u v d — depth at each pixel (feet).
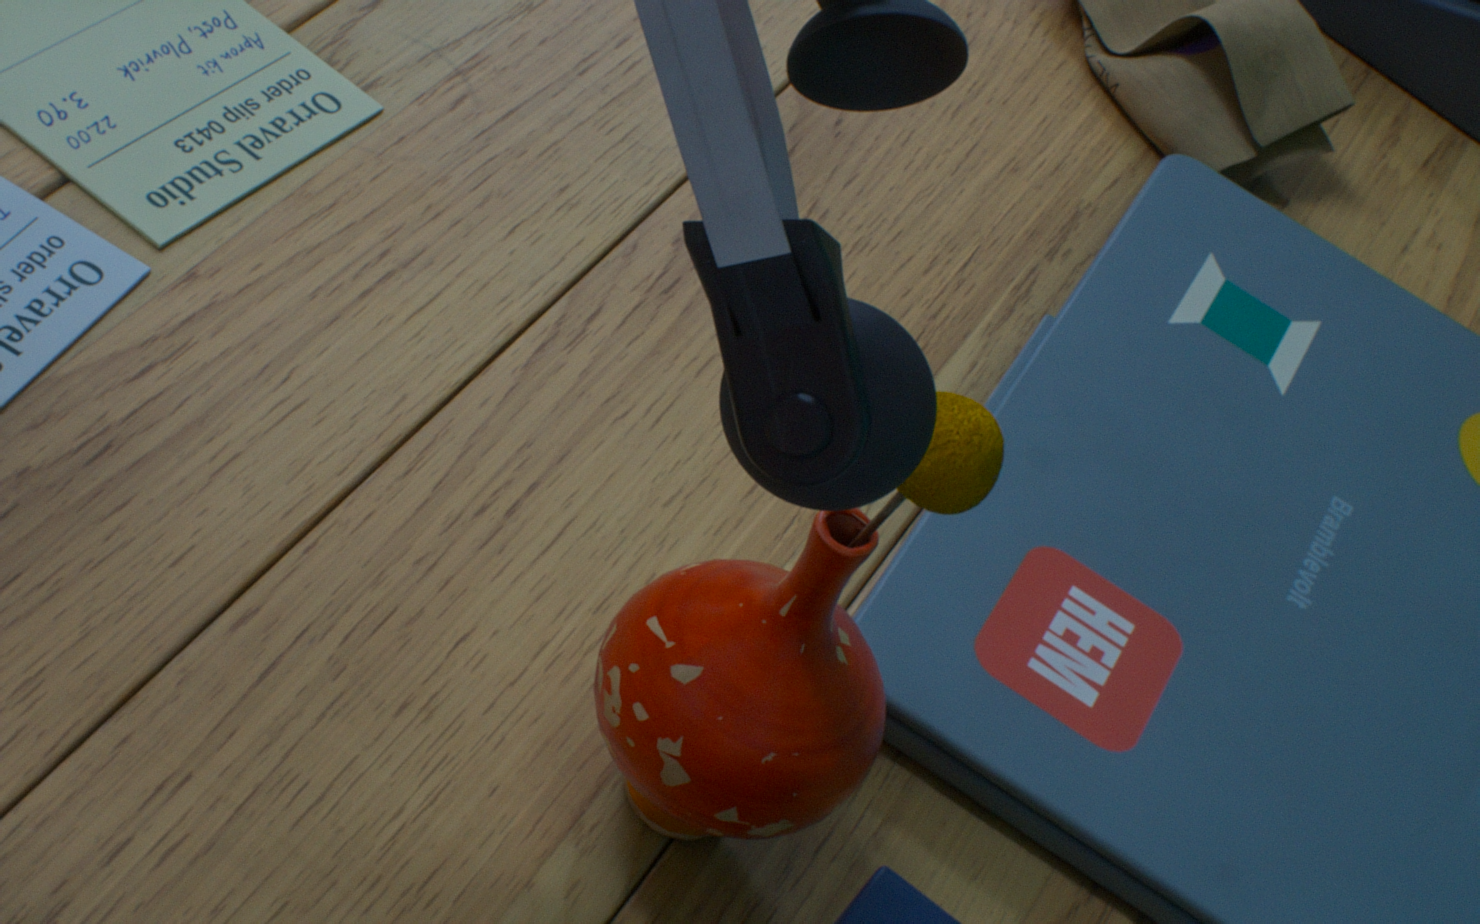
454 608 2.080
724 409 1.426
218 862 1.842
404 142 2.452
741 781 1.821
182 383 2.142
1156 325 2.576
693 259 1.338
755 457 1.367
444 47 2.572
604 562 2.172
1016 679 2.166
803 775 1.830
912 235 2.632
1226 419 2.511
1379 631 2.375
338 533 2.091
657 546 2.207
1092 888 2.116
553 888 1.928
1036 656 2.193
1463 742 2.311
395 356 2.252
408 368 2.247
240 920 1.816
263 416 2.149
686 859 1.990
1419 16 3.117
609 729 1.872
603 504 2.218
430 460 2.182
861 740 1.863
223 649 1.971
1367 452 2.555
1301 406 2.569
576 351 2.337
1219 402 2.526
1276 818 2.163
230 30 2.464
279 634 2.000
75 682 1.903
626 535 2.203
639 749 1.844
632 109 2.611
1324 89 2.878
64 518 2.003
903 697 2.107
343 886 1.865
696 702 1.820
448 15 2.610
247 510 2.074
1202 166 2.802
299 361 2.207
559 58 2.626
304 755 1.931
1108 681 2.203
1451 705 2.340
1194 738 2.194
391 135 2.452
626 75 2.646
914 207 2.666
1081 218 2.757
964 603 2.207
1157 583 2.312
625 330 2.380
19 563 1.959
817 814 1.867
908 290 2.568
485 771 1.980
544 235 2.431
